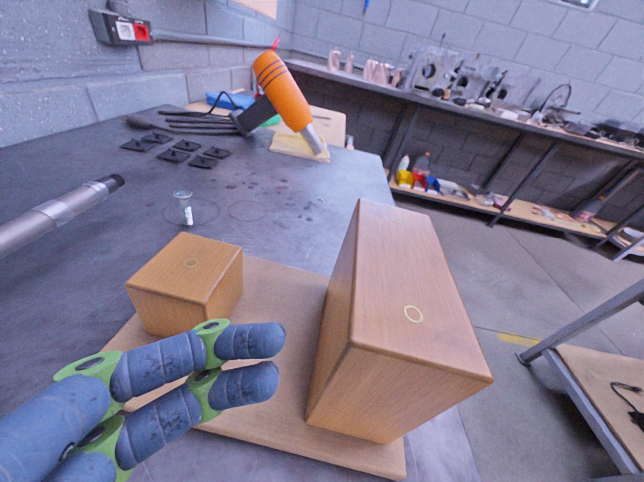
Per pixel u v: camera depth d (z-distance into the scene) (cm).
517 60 213.6
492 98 202.1
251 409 17.9
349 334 10.5
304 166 59.0
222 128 67.2
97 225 30.6
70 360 19.2
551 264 226.5
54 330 20.6
